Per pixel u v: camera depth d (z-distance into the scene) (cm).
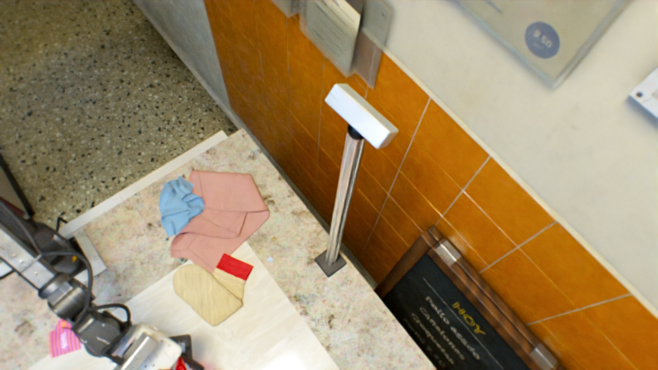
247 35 142.1
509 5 57.0
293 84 134.4
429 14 71.9
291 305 111.6
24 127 212.7
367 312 111.8
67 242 103.3
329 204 176.3
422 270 121.0
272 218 120.6
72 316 80.8
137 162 207.7
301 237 118.8
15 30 235.0
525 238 84.3
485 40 65.6
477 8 61.4
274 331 109.0
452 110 81.3
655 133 52.7
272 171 126.1
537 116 65.9
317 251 117.5
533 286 91.6
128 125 215.2
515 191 78.8
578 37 52.0
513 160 75.7
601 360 87.0
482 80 70.8
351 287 114.1
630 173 58.6
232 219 118.9
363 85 100.8
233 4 136.5
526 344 101.4
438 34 72.9
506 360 110.7
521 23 57.1
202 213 118.9
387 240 146.2
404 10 76.2
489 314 104.4
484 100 73.0
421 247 113.3
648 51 48.1
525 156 72.8
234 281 112.3
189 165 125.8
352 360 107.2
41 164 205.5
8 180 190.5
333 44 95.5
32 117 214.9
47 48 231.2
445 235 110.5
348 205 79.5
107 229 117.6
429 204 107.8
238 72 173.3
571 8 50.7
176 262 114.9
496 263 98.3
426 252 113.0
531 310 97.7
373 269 178.8
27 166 204.8
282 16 113.8
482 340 114.9
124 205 120.4
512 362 109.0
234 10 138.7
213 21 162.0
